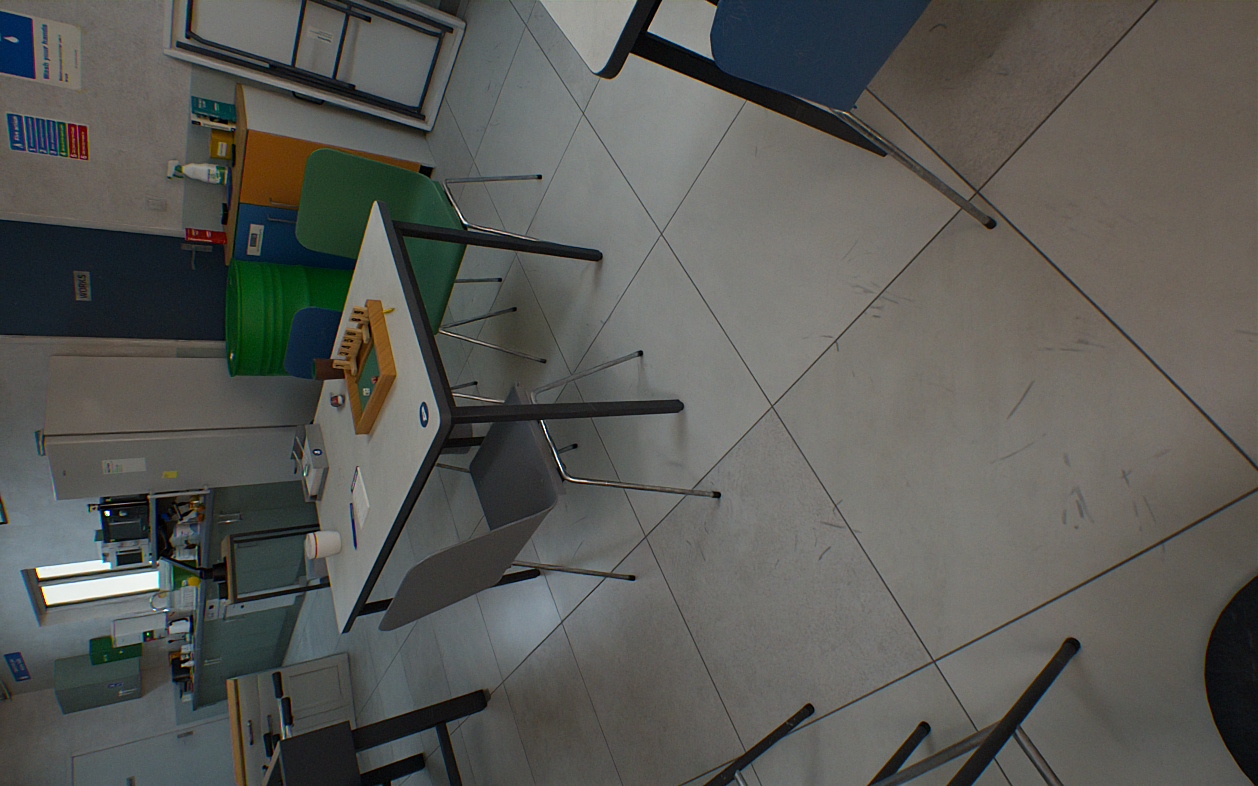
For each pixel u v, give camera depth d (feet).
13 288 10.509
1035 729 3.625
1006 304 3.764
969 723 3.930
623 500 6.766
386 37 9.672
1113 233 3.324
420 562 4.142
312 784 7.620
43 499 14.572
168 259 11.385
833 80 2.556
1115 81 3.295
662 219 6.234
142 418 11.880
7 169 9.100
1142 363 3.229
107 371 12.107
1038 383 3.629
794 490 5.012
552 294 7.871
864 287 4.516
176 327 12.574
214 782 22.345
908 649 4.262
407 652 12.345
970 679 3.930
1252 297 2.874
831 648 4.746
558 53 7.731
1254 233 2.863
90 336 11.877
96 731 21.544
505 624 8.975
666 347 6.202
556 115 7.773
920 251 4.189
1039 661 3.616
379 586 13.721
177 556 17.658
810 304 4.882
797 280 4.975
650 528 6.419
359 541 5.993
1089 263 3.416
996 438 3.816
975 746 3.028
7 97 8.422
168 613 20.943
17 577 16.313
